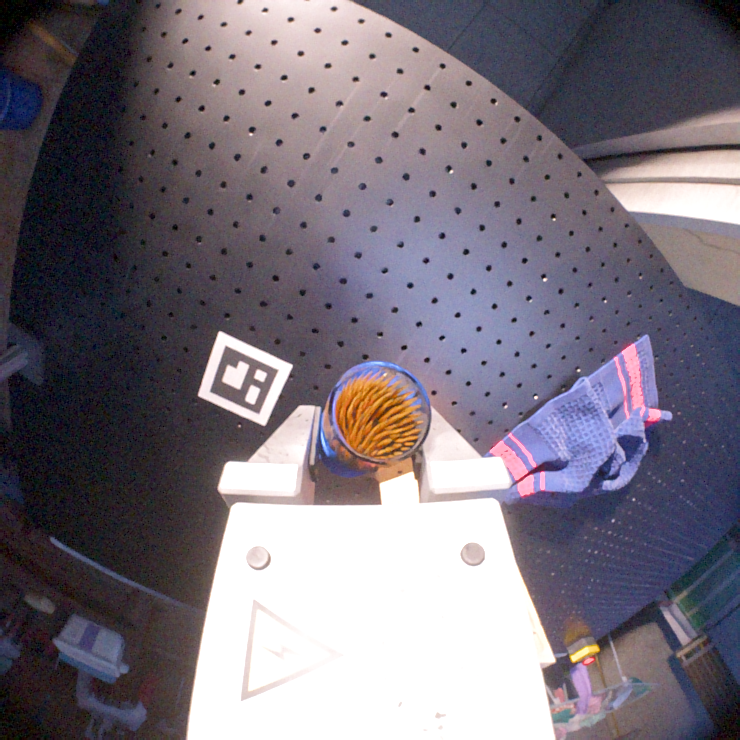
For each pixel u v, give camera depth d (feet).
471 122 0.748
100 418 1.039
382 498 1.160
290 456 0.358
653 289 0.976
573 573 1.726
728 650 5.309
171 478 1.185
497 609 0.205
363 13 0.597
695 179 1.009
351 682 0.167
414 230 0.869
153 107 0.650
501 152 0.785
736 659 4.868
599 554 1.669
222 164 0.751
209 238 0.832
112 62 0.559
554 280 0.949
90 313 0.876
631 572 1.896
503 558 0.238
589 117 1.817
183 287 0.881
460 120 0.745
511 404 1.126
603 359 1.093
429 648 0.186
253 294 0.910
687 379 1.162
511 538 1.461
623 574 1.882
